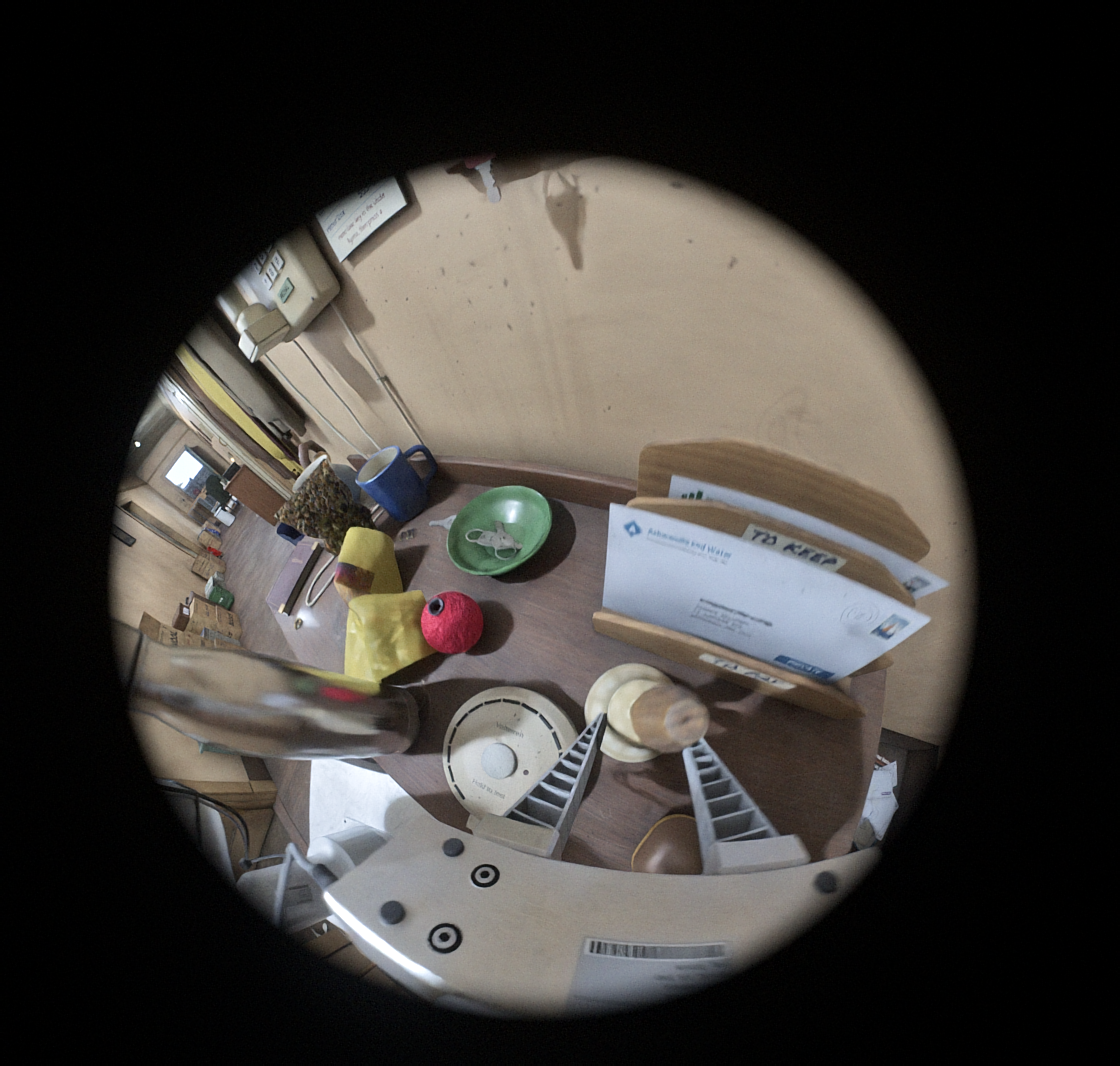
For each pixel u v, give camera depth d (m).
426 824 0.061
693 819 0.135
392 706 0.198
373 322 0.208
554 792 0.092
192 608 1.315
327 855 0.184
